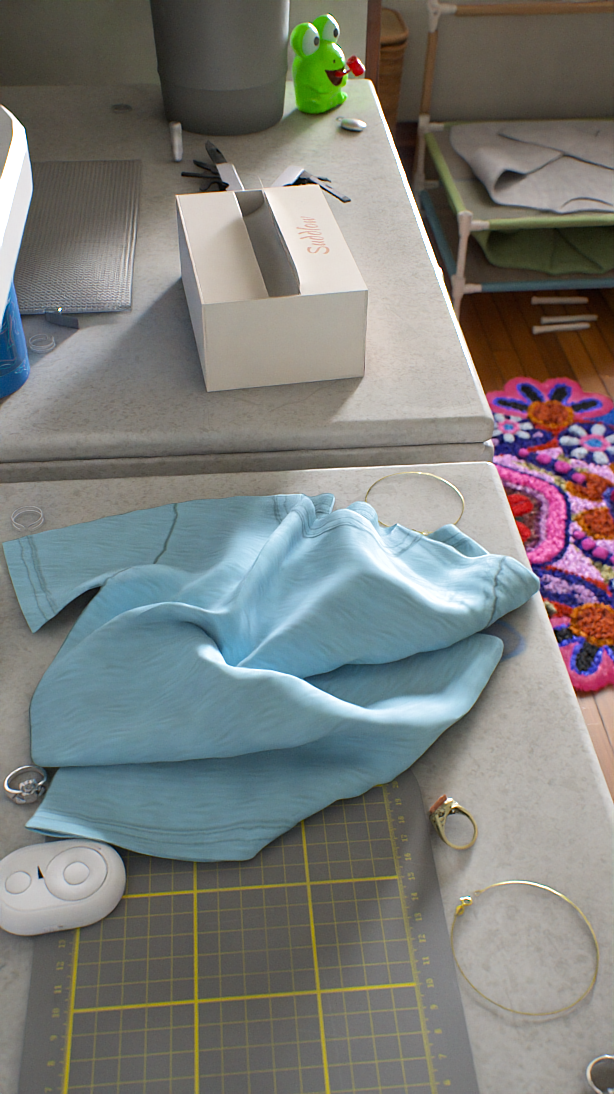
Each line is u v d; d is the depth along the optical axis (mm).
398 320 875
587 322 2812
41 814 508
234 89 1116
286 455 778
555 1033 451
